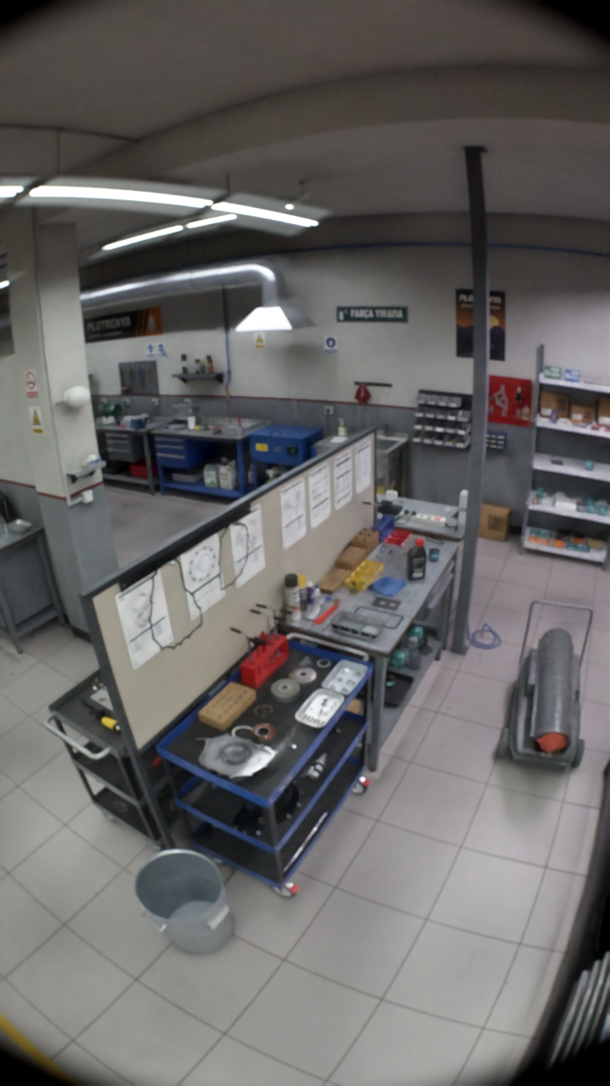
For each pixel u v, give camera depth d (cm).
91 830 230.1
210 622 207.1
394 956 164.8
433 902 188.3
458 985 146.3
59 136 163.7
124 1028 129.5
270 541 235.9
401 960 162.5
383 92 143.3
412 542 323.6
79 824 232.9
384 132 159.3
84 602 149.3
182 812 198.1
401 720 303.1
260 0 85.6
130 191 198.9
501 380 473.4
